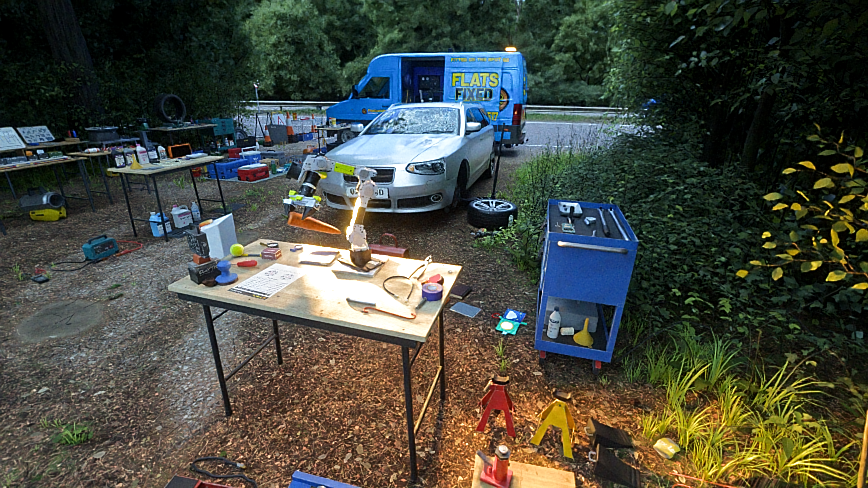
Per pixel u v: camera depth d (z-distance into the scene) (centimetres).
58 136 705.1
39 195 472.7
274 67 3375.5
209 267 165.6
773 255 257.2
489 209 482.9
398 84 992.1
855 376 217.2
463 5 3226.6
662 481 165.3
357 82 3548.0
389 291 159.4
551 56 3493.6
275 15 3252.9
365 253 178.8
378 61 987.1
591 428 184.5
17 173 651.4
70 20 709.4
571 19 3089.9
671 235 271.5
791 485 156.3
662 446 180.6
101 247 375.0
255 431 188.0
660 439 185.1
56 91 692.9
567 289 212.1
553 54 3478.2
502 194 616.7
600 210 248.2
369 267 176.1
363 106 1035.4
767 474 159.9
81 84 728.9
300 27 3396.9
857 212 238.5
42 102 699.6
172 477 156.4
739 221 306.4
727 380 199.9
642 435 187.2
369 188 167.6
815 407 195.2
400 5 3384.4
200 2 1091.6
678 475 168.1
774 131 419.1
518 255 377.2
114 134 722.8
